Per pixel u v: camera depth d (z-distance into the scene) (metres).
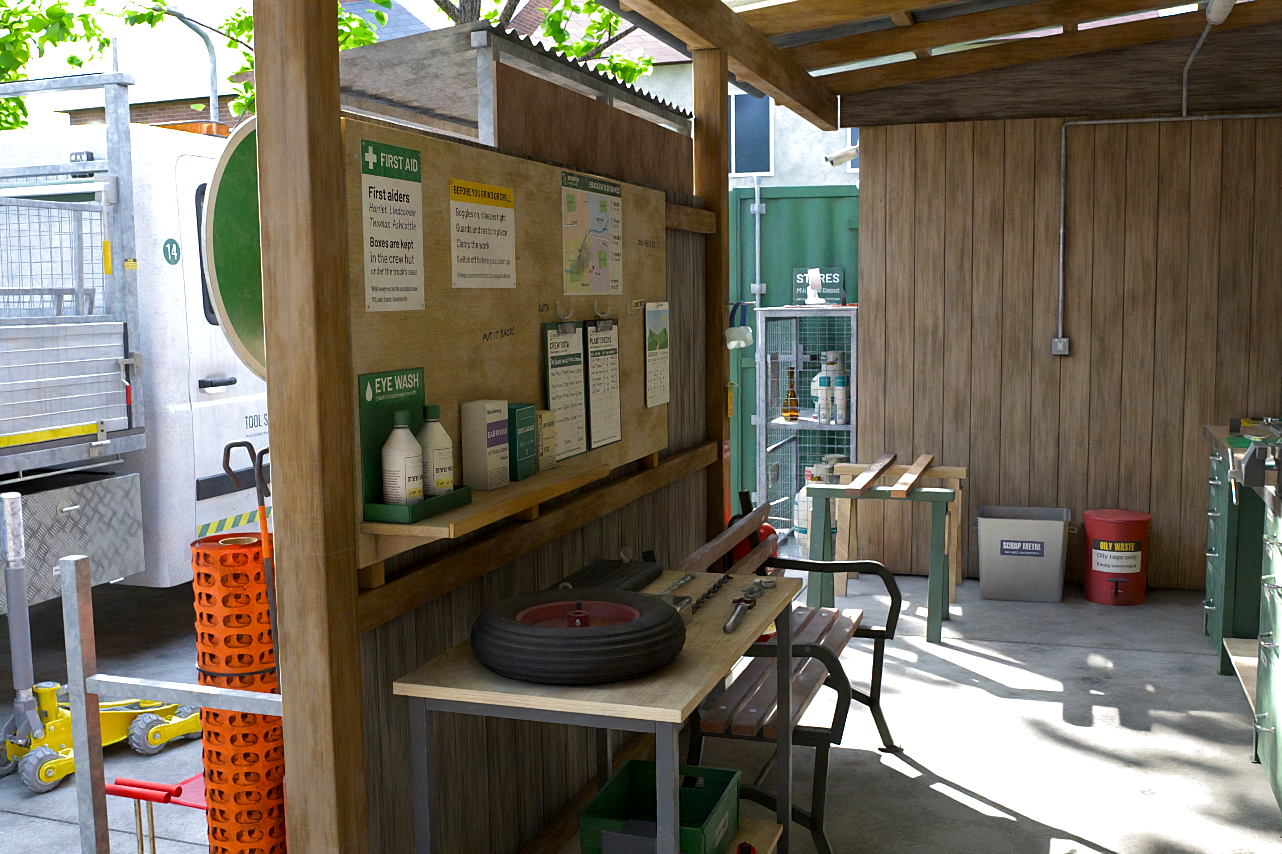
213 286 2.521
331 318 2.042
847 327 7.488
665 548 3.994
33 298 4.912
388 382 2.226
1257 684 3.907
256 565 2.461
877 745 4.150
